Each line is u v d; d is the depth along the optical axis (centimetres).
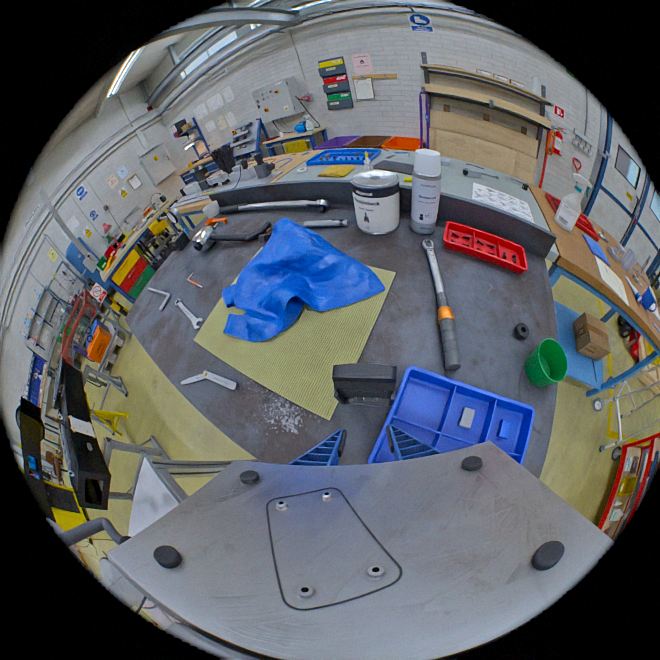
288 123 209.9
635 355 57.6
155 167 250.6
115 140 120.3
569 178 95.8
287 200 65.0
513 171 135.0
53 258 113.9
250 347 39.4
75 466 32.9
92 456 50.7
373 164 77.9
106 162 139.2
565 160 82.1
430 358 32.9
